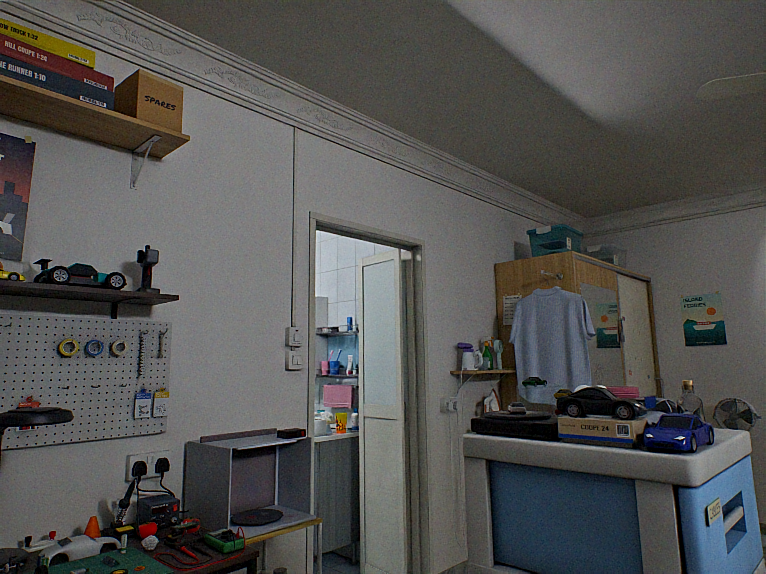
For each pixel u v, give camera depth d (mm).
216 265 2253
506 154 3439
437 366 3273
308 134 2724
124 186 2013
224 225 2304
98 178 1948
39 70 1645
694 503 747
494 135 3151
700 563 735
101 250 1926
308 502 2048
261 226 2444
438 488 3141
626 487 825
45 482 1720
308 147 2713
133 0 1967
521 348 3463
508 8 2034
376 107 2789
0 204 1719
